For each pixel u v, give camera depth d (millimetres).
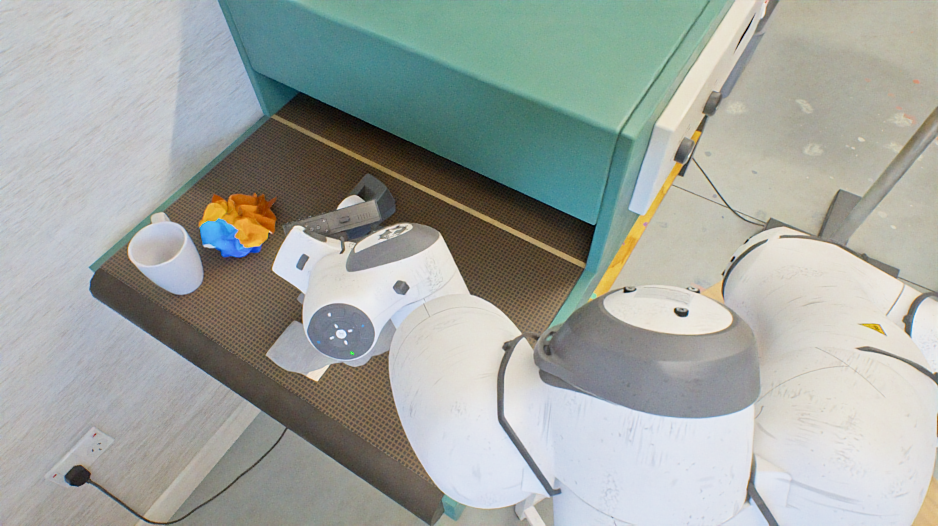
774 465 340
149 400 1345
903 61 2527
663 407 298
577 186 850
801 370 383
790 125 2340
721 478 312
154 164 1080
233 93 1163
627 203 921
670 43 828
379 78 916
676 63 805
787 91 2445
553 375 342
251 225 1029
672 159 926
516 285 972
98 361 1171
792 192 2159
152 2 946
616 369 308
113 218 1057
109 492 1368
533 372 372
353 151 1142
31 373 1055
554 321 940
